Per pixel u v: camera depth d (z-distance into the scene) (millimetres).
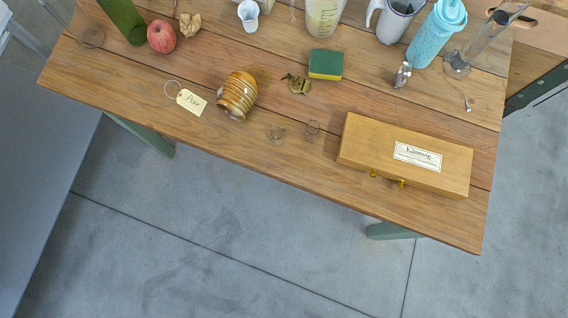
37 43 1017
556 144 1645
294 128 830
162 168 1630
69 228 1565
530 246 1532
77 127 1440
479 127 827
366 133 776
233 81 761
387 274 1507
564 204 1576
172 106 846
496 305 1474
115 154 1648
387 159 761
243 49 882
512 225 1555
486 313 1467
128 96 853
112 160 1641
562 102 1697
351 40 887
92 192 1605
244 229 1559
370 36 889
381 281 1501
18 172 1395
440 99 845
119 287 1502
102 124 1686
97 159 1643
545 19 879
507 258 1520
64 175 1390
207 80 862
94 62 877
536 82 1095
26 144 1423
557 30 896
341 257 1526
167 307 1481
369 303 1479
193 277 1510
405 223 773
